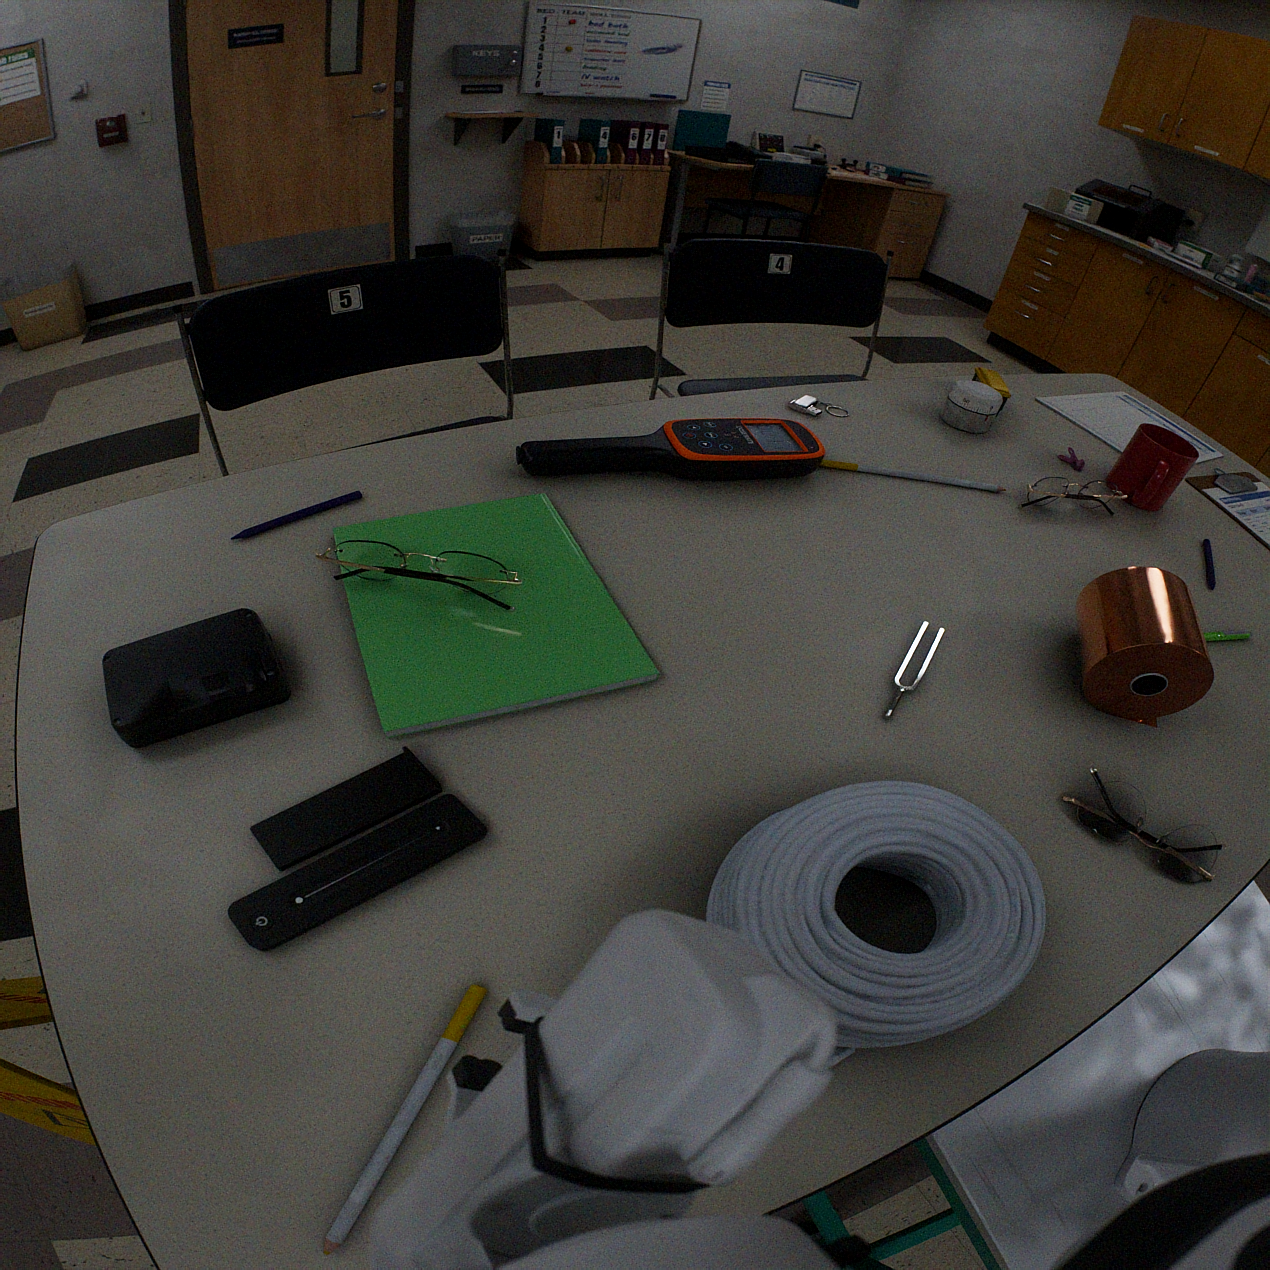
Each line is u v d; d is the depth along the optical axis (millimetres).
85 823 350
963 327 3249
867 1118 278
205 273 2797
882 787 373
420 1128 259
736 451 632
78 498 1653
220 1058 267
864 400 822
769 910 316
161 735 394
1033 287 2661
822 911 323
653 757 437
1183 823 422
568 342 2504
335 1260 193
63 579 493
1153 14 1608
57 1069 684
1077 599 531
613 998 176
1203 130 1690
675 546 582
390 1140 246
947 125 3020
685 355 2499
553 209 3025
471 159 2871
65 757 380
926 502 670
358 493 588
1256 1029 354
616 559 564
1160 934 357
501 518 574
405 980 319
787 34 2647
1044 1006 325
